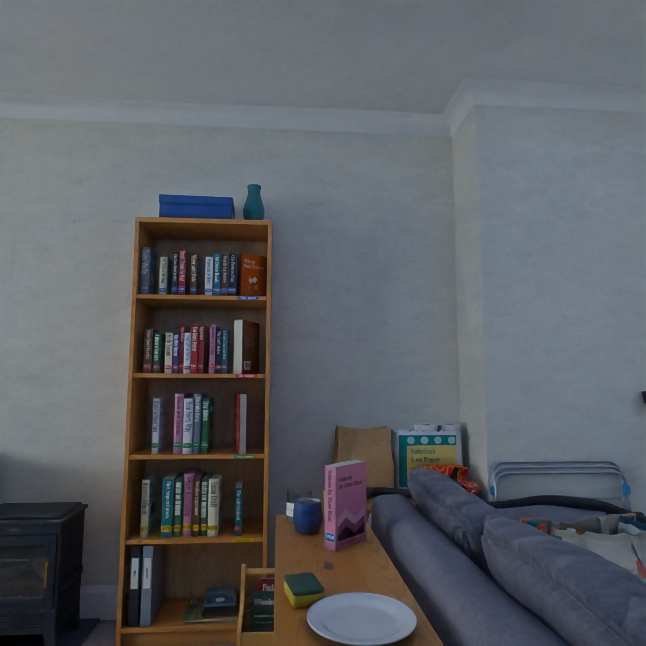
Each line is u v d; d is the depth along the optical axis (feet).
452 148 8.824
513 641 2.452
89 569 7.609
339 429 7.577
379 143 8.737
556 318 7.533
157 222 7.307
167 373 7.074
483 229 7.599
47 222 8.136
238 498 7.046
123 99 8.188
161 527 6.920
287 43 6.822
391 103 8.291
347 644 2.814
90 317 8.024
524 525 3.437
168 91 7.972
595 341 7.541
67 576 6.751
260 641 5.482
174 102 8.259
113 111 8.357
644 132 7.993
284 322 8.259
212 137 8.513
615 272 7.689
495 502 6.514
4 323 7.911
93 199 8.238
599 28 6.506
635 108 7.996
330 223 8.506
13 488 7.652
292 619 3.104
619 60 7.154
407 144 8.775
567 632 2.429
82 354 7.948
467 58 7.123
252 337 7.601
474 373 7.703
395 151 8.743
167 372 7.153
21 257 8.042
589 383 7.460
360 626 2.969
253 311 8.154
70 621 7.166
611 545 4.901
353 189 8.607
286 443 8.046
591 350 7.520
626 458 7.377
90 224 8.187
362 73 7.482
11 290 7.973
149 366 7.163
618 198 7.830
